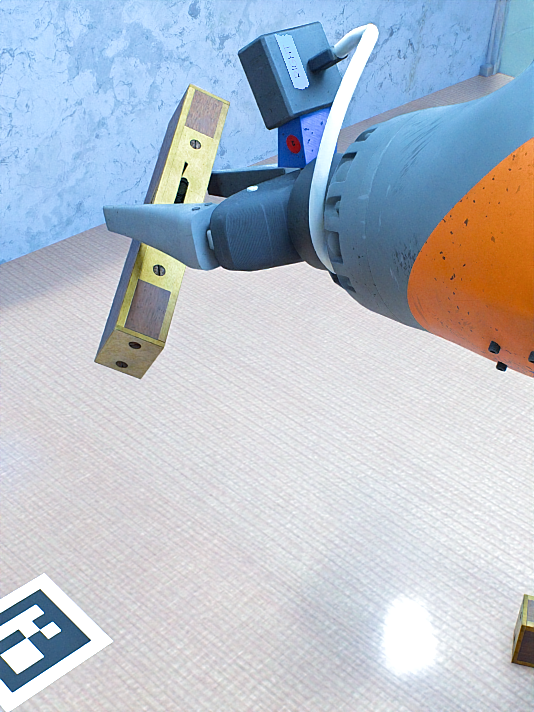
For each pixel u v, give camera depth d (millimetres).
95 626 749
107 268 1183
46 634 742
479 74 1775
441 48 1659
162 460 906
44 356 1033
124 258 1204
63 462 899
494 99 392
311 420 959
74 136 1182
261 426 950
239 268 505
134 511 851
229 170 634
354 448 927
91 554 809
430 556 818
